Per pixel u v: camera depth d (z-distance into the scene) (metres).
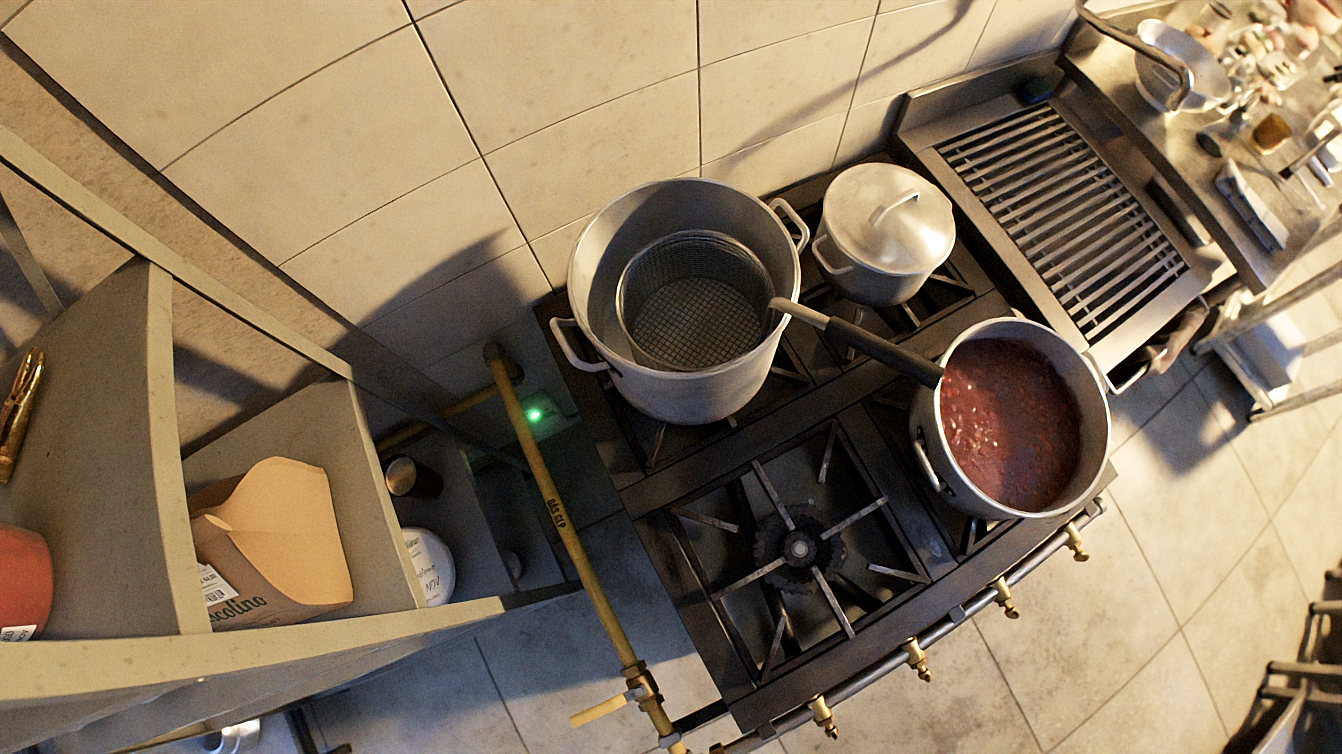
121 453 0.303
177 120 0.354
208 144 0.393
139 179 0.376
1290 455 1.427
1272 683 1.147
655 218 0.717
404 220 0.625
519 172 0.658
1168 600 1.310
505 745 1.291
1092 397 0.675
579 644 1.393
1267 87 0.922
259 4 0.322
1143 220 0.914
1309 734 0.905
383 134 0.504
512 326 0.975
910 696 1.296
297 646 0.358
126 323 0.345
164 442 0.318
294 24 0.355
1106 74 0.939
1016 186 0.922
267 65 0.370
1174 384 1.564
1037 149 0.956
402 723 1.310
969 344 0.763
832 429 0.775
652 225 0.730
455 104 0.523
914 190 0.723
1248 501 1.389
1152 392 1.559
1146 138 0.876
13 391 0.308
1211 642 1.239
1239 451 1.456
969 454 0.705
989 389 0.737
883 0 0.656
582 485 1.553
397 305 0.756
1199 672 1.210
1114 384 0.907
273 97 0.400
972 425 0.720
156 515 0.286
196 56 0.323
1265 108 0.924
